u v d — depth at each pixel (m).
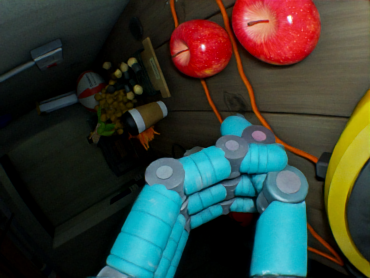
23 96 0.787
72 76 1.027
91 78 0.782
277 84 0.222
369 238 0.117
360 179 0.114
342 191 0.132
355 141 0.108
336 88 0.161
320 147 0.209
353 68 0.135
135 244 0.061
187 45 0.217
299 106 0.211
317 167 0.185
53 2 0.242
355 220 0.128
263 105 0.258
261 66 0.228
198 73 0.239
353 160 0.115
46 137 2.256
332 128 0.185
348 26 0.119
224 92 0.308
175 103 0.453
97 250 1.892
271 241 0.068
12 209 1.355
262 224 0.077
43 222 2.144
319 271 1.452
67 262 1.697
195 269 2.512
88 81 0.775
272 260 0.062
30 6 0.212
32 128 1.427
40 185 2.261
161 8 0.315
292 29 0.116
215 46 0.211
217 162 0.088
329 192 0.145
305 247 0.064
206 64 0.223
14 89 0.590
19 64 0.411
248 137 0.109
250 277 0.068
